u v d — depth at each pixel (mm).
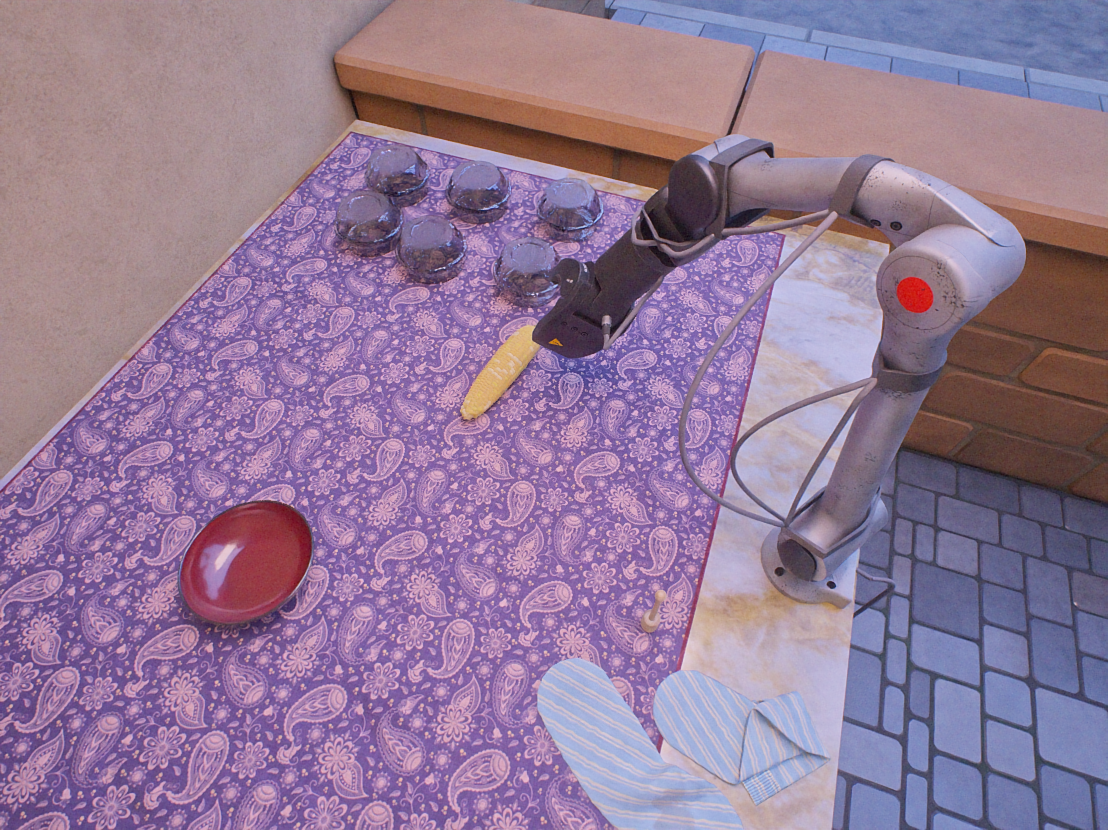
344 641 709
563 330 742
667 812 622
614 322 730
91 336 953
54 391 923
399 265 1052
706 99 1202
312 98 1261
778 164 494
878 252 1101
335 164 1203
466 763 644
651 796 615
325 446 852
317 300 1003
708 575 765
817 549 632
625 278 671
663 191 609
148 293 1027
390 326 976
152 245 1009
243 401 890
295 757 643
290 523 755
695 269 1063
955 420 1561
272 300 1001
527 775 639
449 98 1249
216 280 1022
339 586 745
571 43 1310
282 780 632
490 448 857
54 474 818
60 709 663
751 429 580
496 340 965
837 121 1170
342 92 1342
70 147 850
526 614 732
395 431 868
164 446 846
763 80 1246
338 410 886
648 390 918
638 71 1254
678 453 859
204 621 718
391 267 1049
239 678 684
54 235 862
